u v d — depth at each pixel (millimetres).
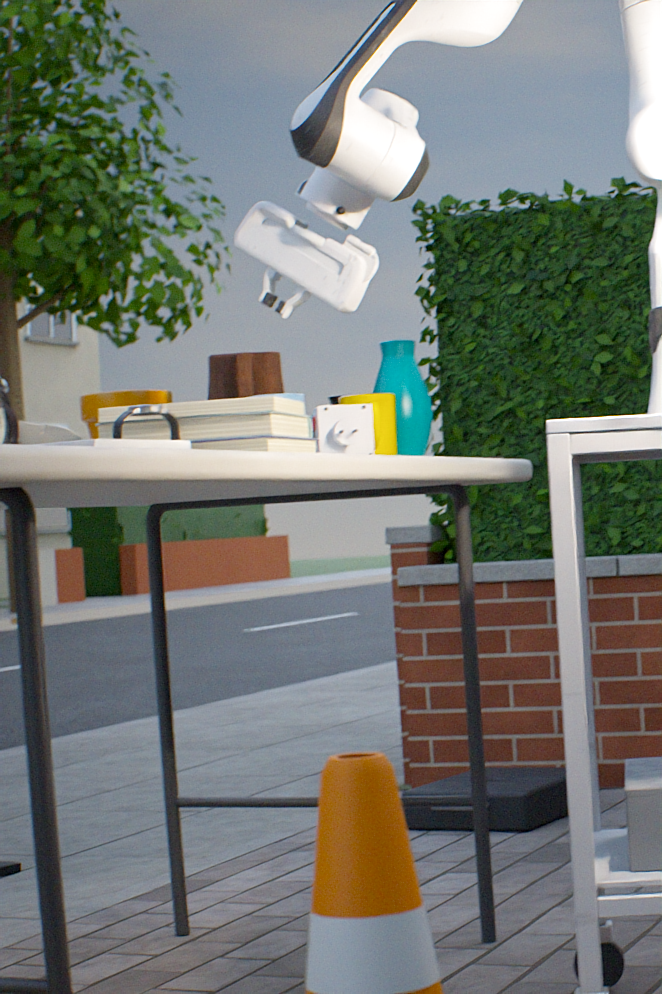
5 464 1664
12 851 4028
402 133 2433
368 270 2516
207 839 4096
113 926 3199
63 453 1761
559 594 2237
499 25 2439
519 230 4785
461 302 4828
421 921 1248
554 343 4769
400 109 2487
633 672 4569
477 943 2965
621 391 4728
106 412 2339
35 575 1804
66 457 1763
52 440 2463
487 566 4643
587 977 2241
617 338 4724
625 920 3092
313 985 1234
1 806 4743
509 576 4630
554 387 4771
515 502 4777
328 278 2516
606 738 4590
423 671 4704
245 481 2139
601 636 4587
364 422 2645
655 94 2357
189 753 5765
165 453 1951
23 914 3319
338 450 2635
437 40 2428
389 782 1248
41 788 1799
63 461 1758
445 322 4840
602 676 4589
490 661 4660
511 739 4651
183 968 2866
